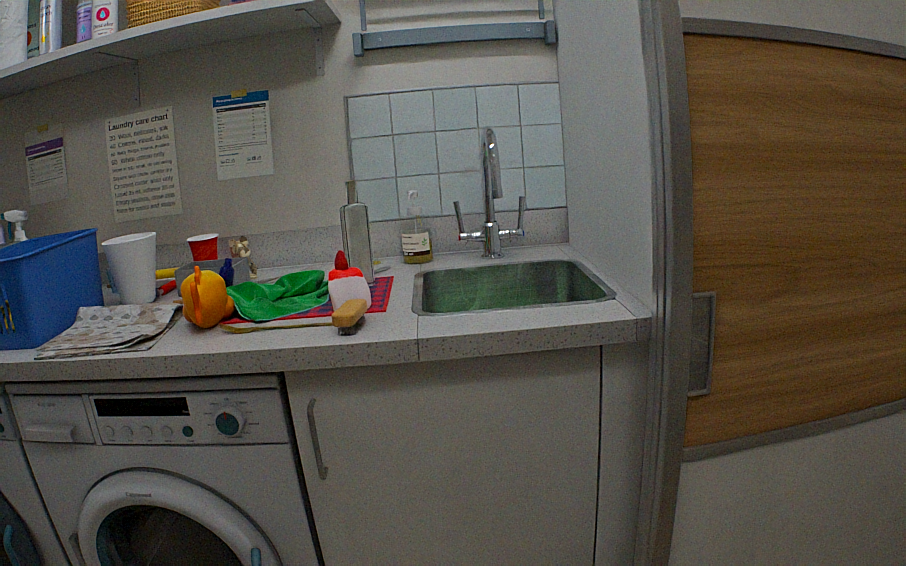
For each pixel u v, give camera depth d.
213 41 1.349
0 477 0.996
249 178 1.458
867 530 0.855
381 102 1.420
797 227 0.713
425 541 1.035
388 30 1.385
